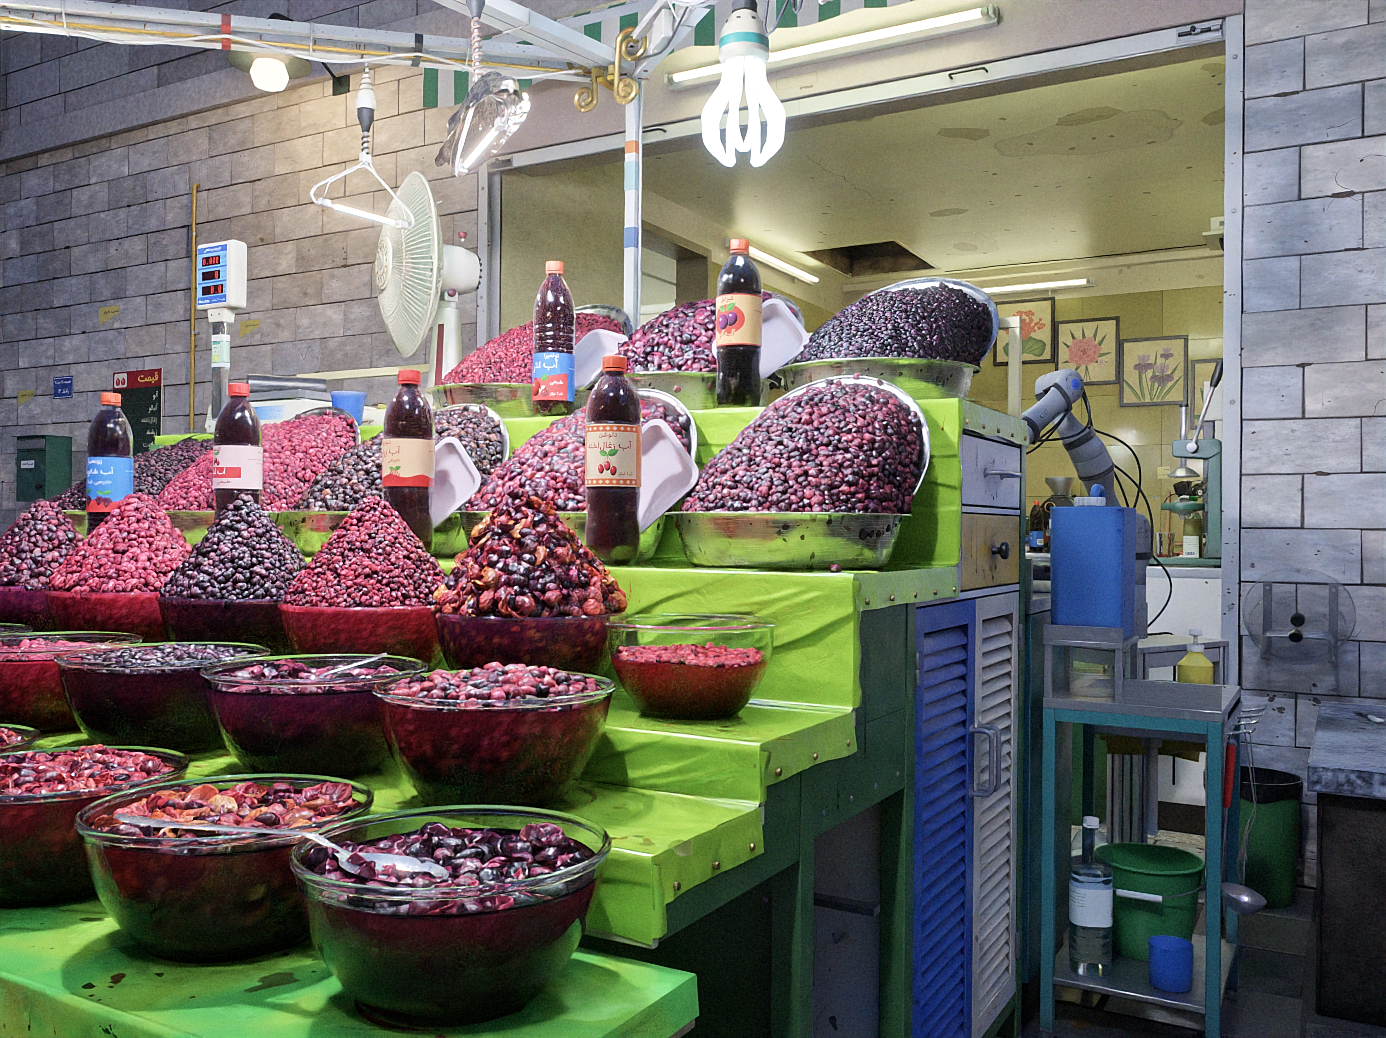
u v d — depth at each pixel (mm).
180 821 1120
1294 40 3355
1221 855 2204
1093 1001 2503
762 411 1935
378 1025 943
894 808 1711
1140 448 7439
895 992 1708
